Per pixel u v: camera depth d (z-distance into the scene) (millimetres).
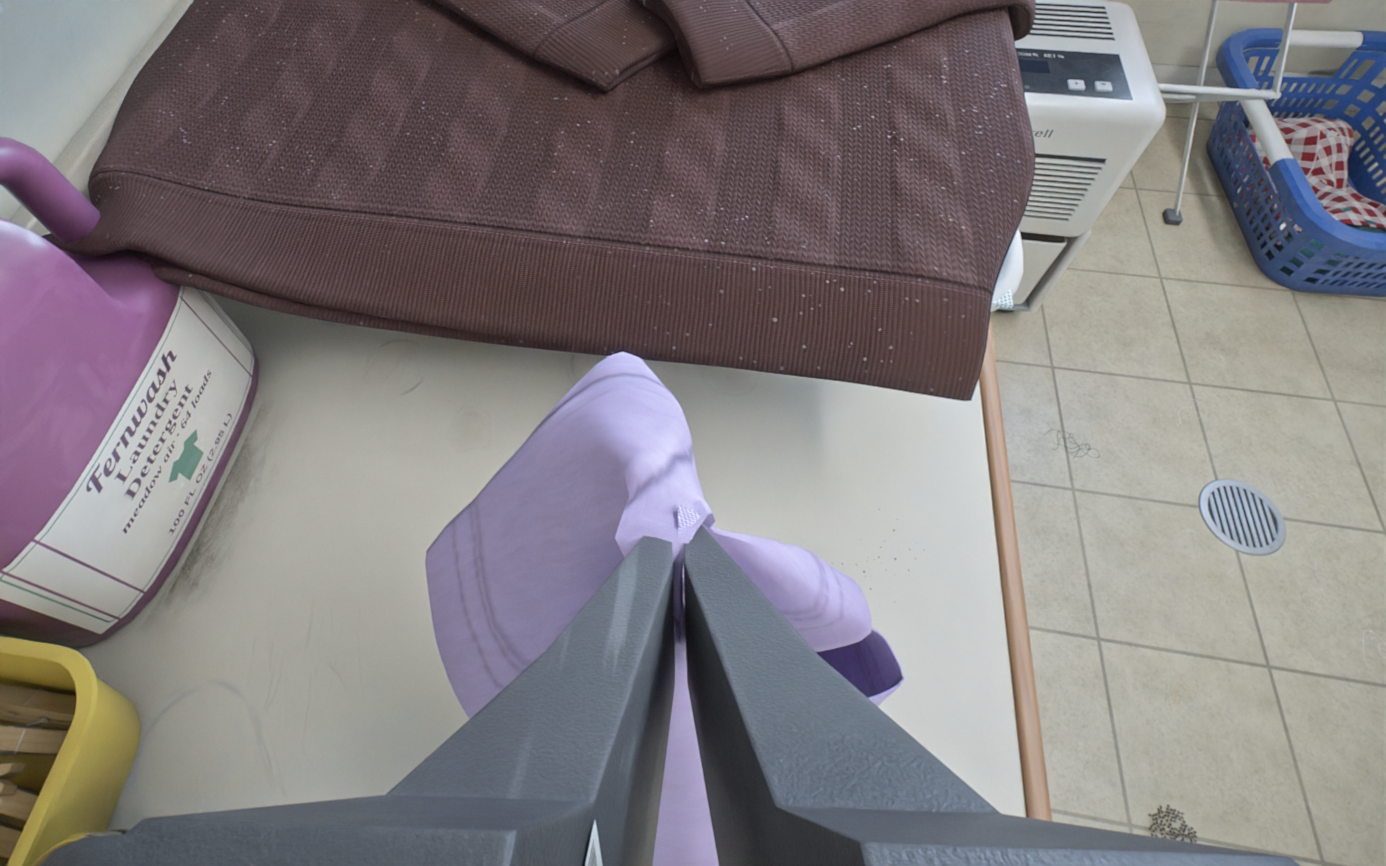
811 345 398
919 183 436
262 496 480
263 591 448
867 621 150
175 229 430
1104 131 1112
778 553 131
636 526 112
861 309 393
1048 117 1111
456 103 497
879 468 468
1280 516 1287
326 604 441
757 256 407
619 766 71
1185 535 1281
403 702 411
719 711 83
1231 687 1154
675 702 124
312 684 418
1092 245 1621
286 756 399
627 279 410
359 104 501
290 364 534
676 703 124
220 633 436
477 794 63
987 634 413
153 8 614
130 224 422
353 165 469
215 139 480
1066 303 1545
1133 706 1148
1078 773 1105
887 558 438
